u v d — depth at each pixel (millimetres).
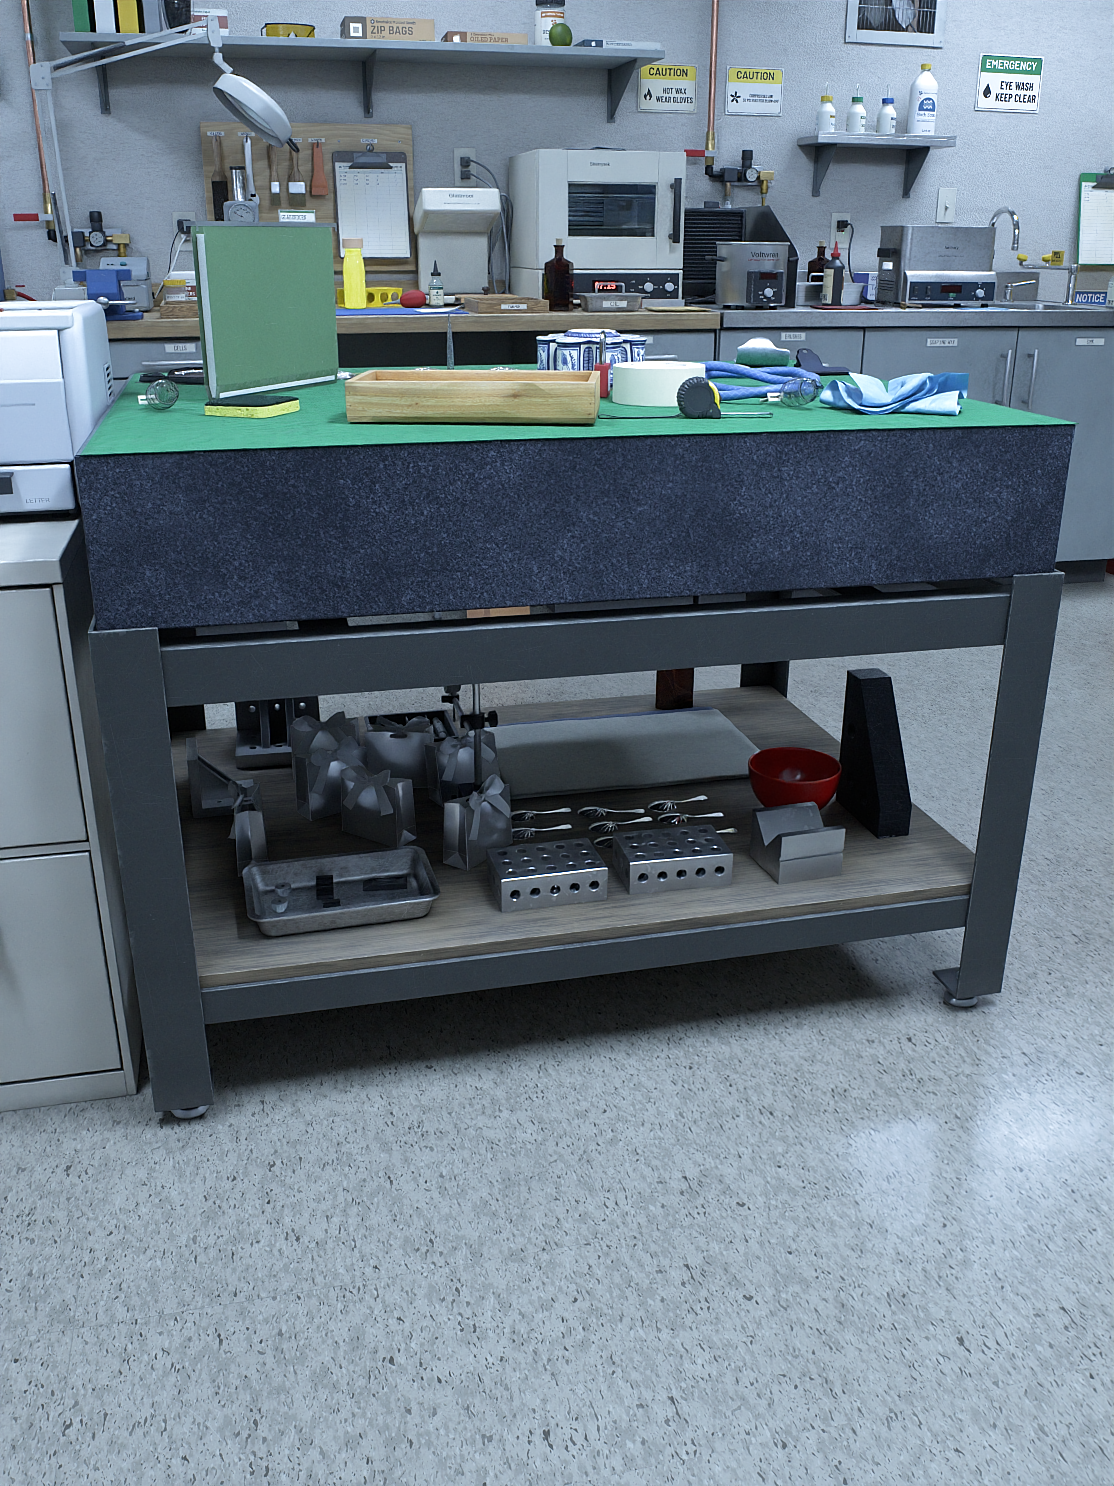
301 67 3844
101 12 3430
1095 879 2358
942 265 4029
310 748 2203
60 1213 1537
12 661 1505
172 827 1535
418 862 1860
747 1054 1850
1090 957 2100
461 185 4071
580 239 3766
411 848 1883
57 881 1616
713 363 1935
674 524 1558
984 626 1711
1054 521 1682
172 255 3948
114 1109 1724
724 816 2086
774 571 1612
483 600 1535
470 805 1870
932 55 4273
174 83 3779
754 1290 1430
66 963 1659
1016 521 1669
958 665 3544
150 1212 1540
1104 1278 1443
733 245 3727
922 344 3867
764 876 1891
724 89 4157
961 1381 1312
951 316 3824
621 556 1557
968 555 1670
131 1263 1462
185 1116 1704
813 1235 1510
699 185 4249
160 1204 1554
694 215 4070
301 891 1835
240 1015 1656
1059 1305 1407
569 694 3305
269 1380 1312
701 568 1587
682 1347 1355
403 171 3972
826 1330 1376
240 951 1686
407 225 4010
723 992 2002
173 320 3321
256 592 1467
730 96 4166
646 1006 1965
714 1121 1708
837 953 2112
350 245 3690
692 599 4087
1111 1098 1752
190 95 3801
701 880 1852
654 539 1559
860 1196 1573
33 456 1623
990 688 3363
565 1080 1791
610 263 3811
